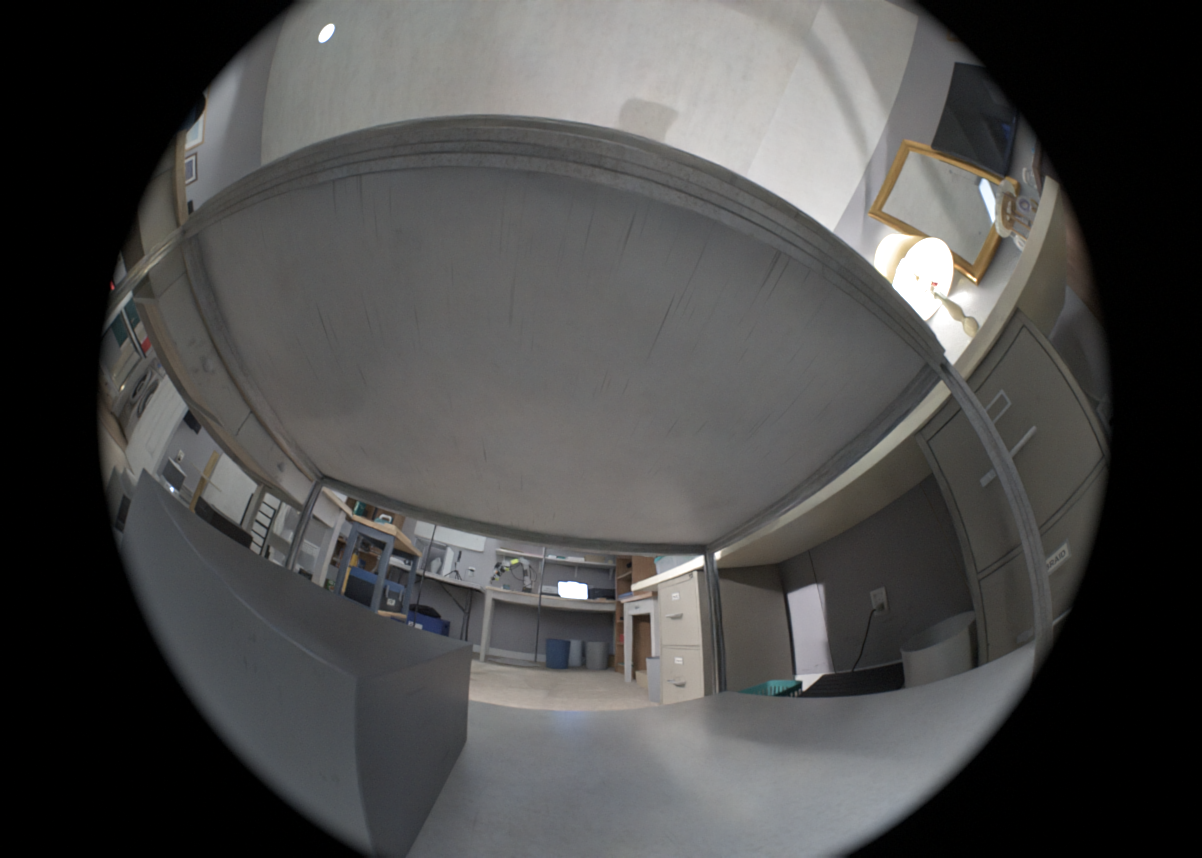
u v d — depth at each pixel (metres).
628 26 0.638
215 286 0.151
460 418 0.398
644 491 0.551
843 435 0.420
